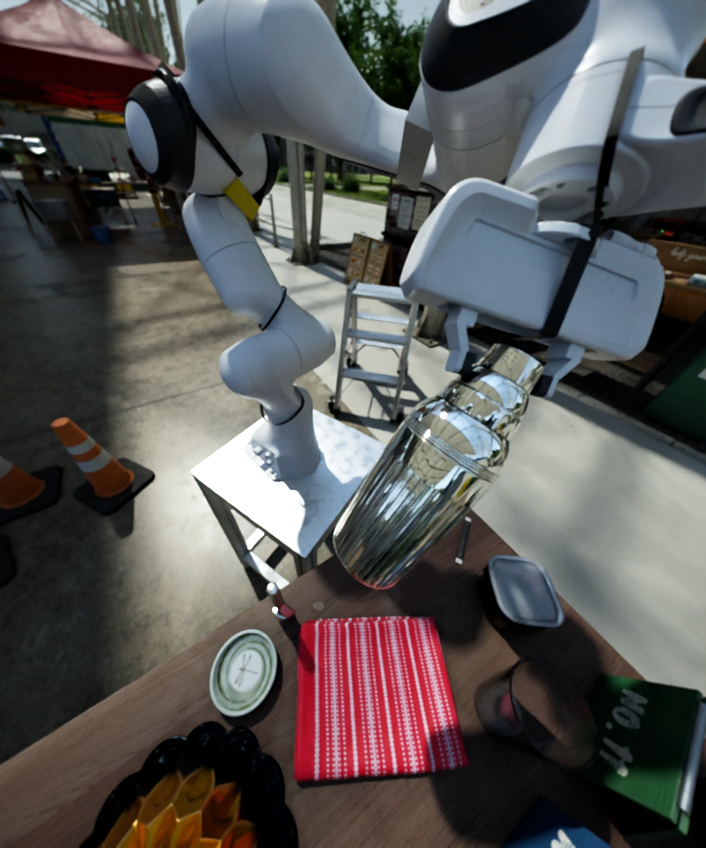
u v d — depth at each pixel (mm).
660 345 3056
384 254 3391
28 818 328
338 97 308
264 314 530
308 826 333
